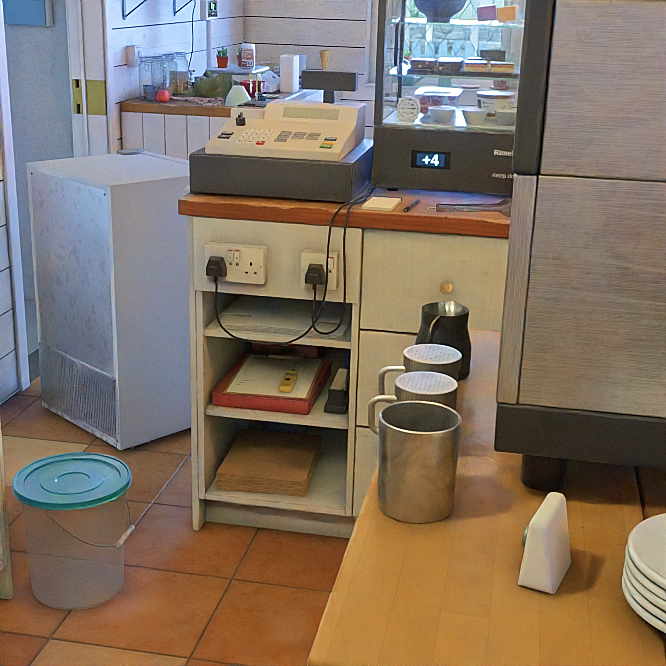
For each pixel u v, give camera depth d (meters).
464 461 1.199
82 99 4.339
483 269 2.496
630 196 0.991
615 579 0.970
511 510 1.091
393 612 0.909
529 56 0.965
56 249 3.343
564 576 0.972
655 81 0.956
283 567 2.710
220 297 2.816
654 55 0.950
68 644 2.379
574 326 1.040
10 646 2.367
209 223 2.577
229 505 2.897
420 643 0.867
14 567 2.679
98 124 4.370
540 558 0.934
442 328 1.416
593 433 1.067
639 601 0.883
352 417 2.679
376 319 2.586
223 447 2.976
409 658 0.848
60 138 4.574
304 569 2.703
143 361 3.285
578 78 0.968
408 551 1.006
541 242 1.020
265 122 2.767
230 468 2.868
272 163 2.564
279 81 5.099
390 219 2.481
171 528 2.885
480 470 1.178
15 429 3.483
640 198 0.990
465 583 0.956
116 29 4.391
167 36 4.990
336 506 2.781
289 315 2.775
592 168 0.990
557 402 1.067
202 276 2.623
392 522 1.059
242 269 2.556
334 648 0.858
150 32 4.771
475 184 2.661
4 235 3.596
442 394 1.160
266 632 2.440
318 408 2.787
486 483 1.148
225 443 2.994
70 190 3.208
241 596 2.578
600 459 1.074
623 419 1.056
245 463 2.900
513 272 1.032
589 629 0.894
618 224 1.001
